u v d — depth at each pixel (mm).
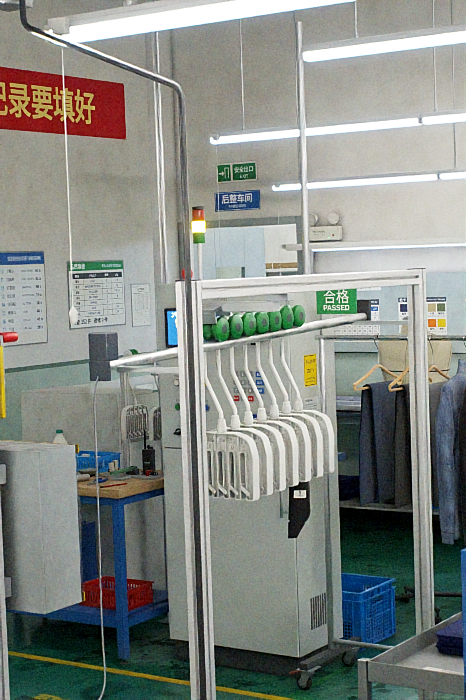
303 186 6352
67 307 9673
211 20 2700
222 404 6290
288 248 9726
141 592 6714
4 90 9139
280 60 10118
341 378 10027
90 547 7207
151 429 6835
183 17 2707
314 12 9934
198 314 2984
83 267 9800
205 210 10577
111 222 10063
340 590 6469
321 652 6142
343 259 9948
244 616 6307
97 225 9934
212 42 10433
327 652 6139
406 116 6599
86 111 9822
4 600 2962
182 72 10603
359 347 9891
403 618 7179
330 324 3861
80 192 9778
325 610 6354
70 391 7419
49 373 9525
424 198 9563
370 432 5933
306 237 6367
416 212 9604
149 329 10441
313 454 3640
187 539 3012
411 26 9525
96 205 9923
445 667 3465
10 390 9209
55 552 2959
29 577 2947
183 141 2673
